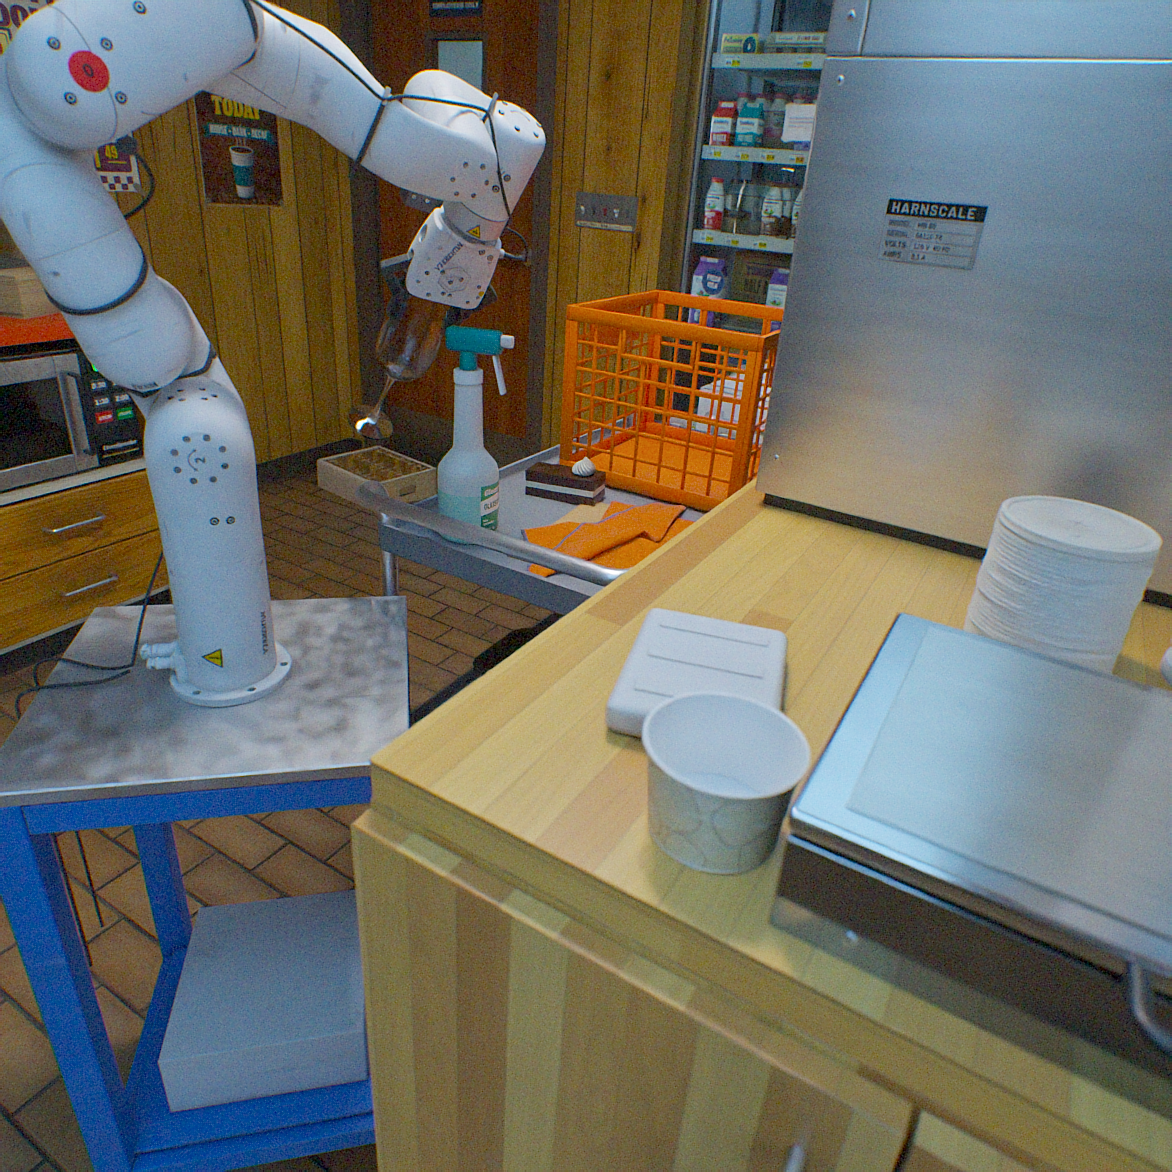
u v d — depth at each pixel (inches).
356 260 139.46
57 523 83.87
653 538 44.98
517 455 140.31
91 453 84.87
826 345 33.19
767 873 17.27
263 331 132.86
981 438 31.43
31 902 30.90
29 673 87.44
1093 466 29.84
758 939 15.74
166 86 24.51
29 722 32.24
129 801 30.02
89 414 85.34
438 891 18.66
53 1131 47.62
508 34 115.57
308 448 147.65
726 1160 16.67
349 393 151.83
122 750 31.17
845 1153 14.85
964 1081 13.87
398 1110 23.54
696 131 103.77
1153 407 28.30
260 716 33.64
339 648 38.70
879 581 30.81
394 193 134.80
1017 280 29.07
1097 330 28.37
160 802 30.33
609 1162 18.89
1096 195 27.12
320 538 123.31
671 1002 15.99
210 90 28.47
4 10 92.16
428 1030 21.08
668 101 104.77
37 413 89.41
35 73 22.60
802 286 32.88
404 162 31.24
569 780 19.46
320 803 31.93
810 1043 15.39
